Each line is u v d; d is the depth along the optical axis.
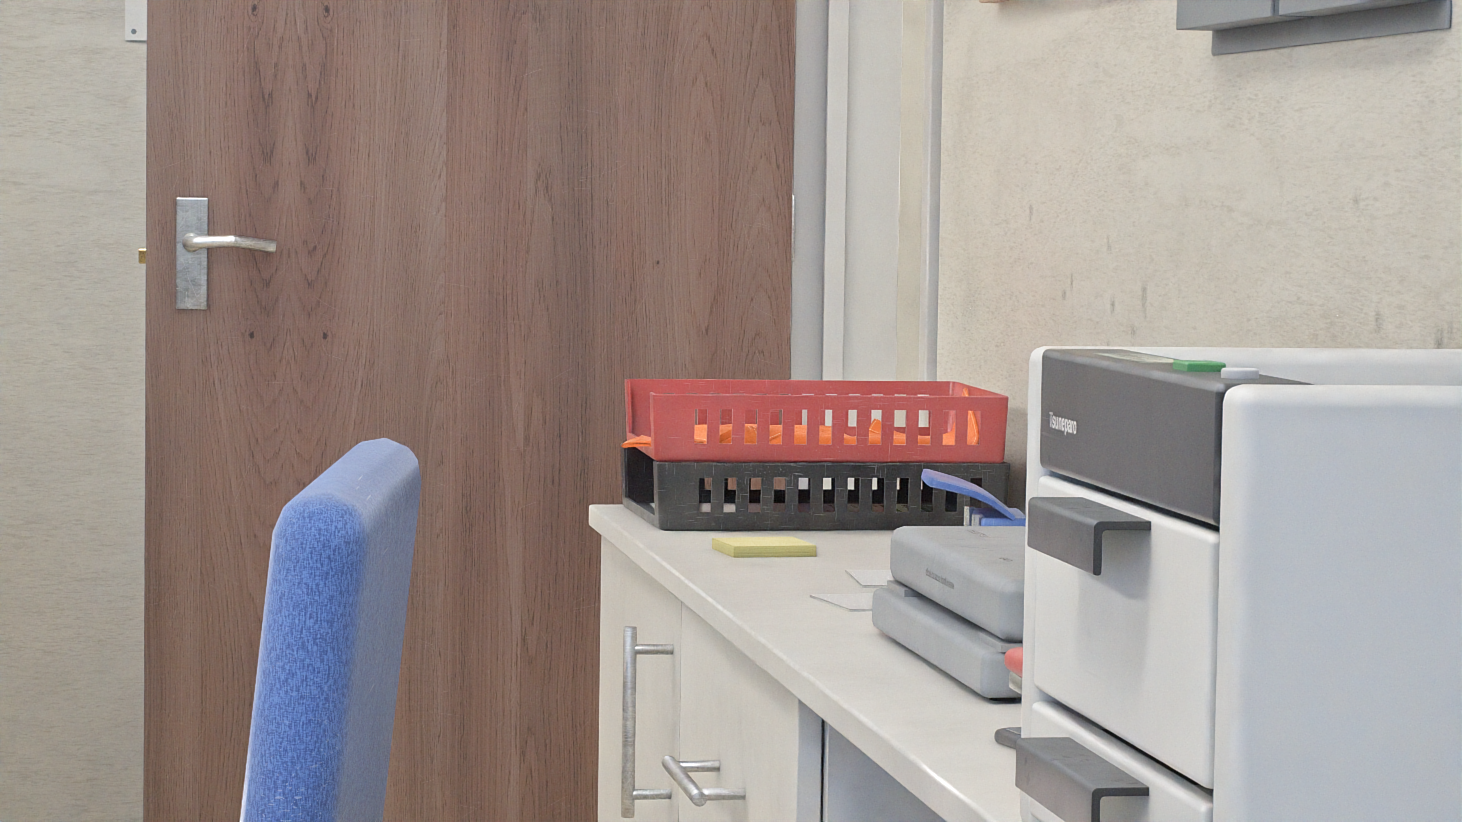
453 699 4.797
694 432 3.326
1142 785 1.541
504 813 4.812
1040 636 1.735
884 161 4.847
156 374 4.739
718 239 4.781
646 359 4.785
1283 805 1.432
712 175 4.775
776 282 4.791
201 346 4.741
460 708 4.798
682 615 3.017
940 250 3.903
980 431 3.365
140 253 4.740
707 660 2.876
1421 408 1.430
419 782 4.801
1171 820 1.504
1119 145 3.170
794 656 2.454
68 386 4.988
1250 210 2.785
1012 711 2.212
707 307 4.786
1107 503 1.615
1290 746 1.431
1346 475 1.427
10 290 4.966
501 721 4.803
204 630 4.767
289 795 1.764
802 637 2.558
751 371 4.796
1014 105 3.565
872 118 4.840
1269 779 1.431
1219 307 2.866
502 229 4.760
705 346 4.790
